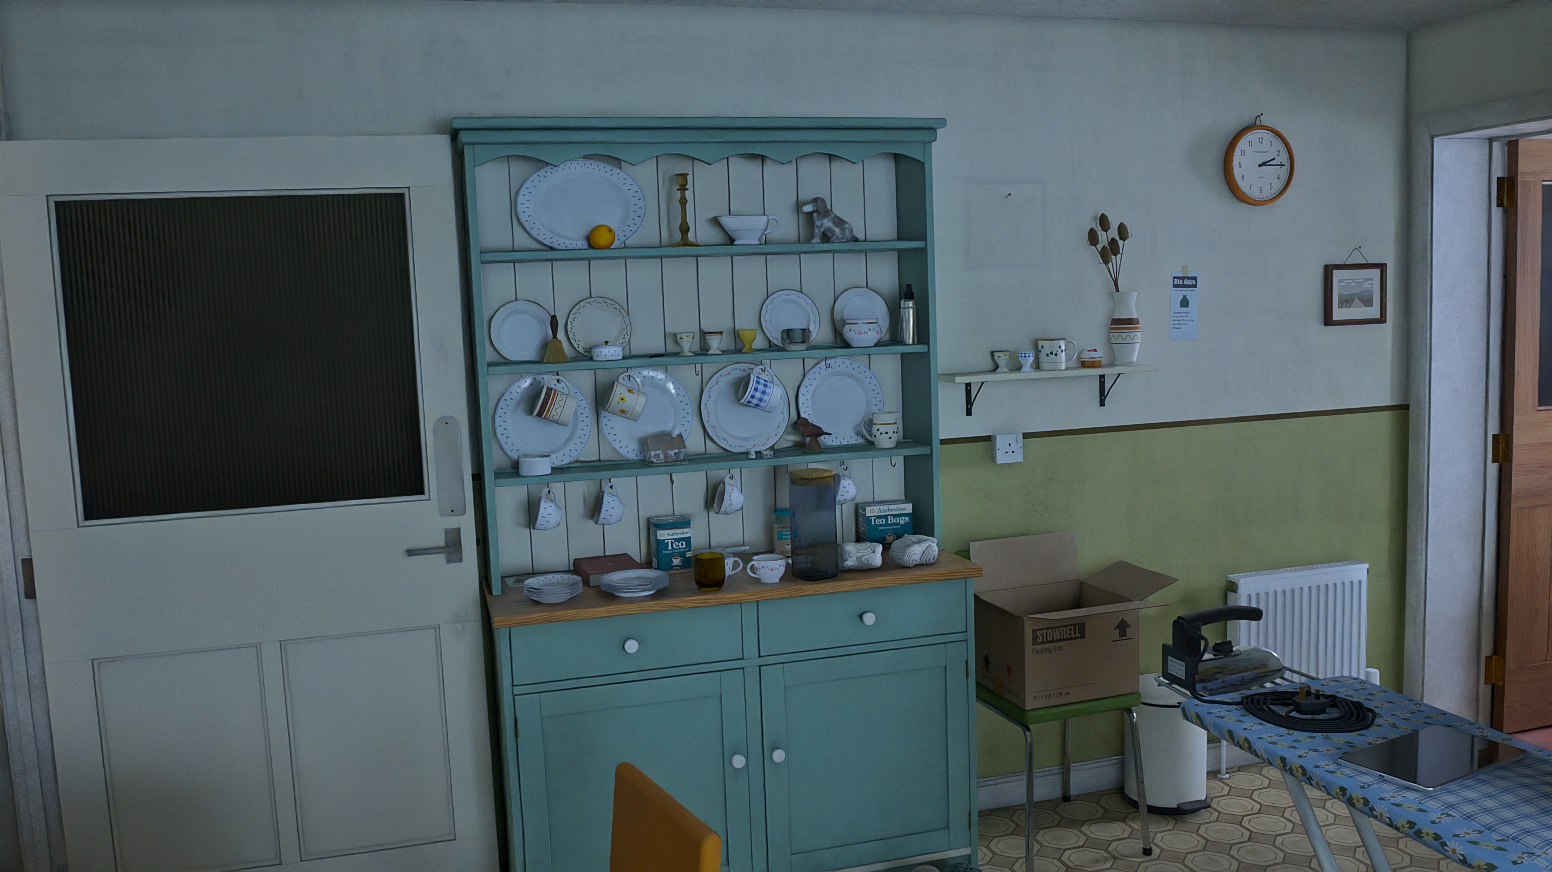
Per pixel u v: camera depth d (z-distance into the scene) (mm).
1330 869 1951
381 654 3136
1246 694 2133
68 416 2879
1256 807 3735
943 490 3686
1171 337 3854
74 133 2955
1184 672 2191
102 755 2963
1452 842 1541
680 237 3363
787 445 3503
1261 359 3956
